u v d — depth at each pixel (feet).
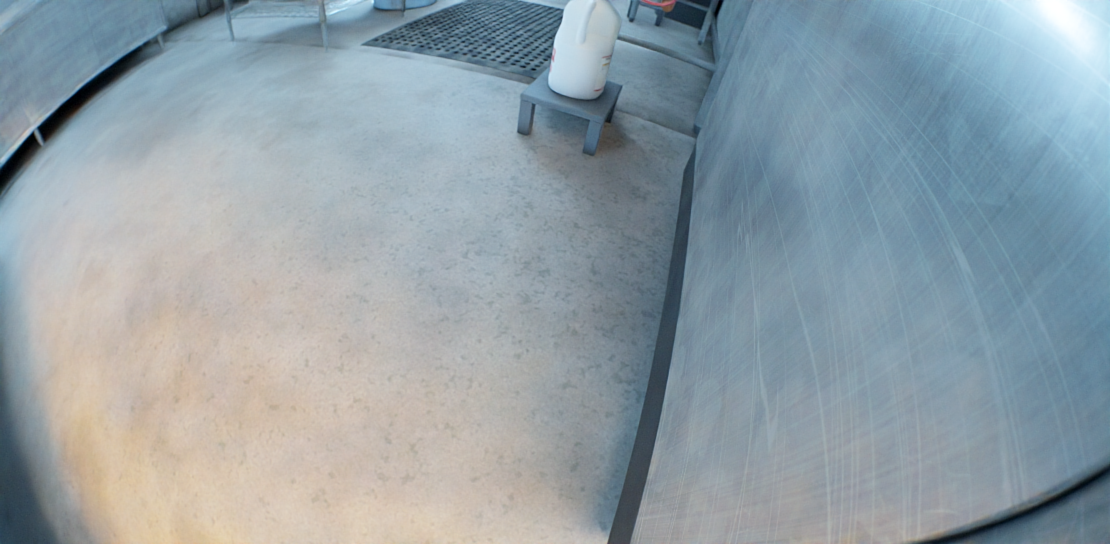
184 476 1.120
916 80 0.397
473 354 2.041
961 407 0.223
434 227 2.572
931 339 0.301
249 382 1.598
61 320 1.146
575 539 1.499
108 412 1.060
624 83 4.722
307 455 1.469
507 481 1.637
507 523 1.502
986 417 0.186
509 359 2.063
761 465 0.556
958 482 0.186
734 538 0.513
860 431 0.365
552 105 3.162
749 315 0.865
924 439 0.256
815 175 0.721
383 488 1.480
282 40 4.619
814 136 0.763
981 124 0.258
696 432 0.898
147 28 3.805
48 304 1.119
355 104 3.461
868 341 0.418
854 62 0.608
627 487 1.266
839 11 0.692
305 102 3.397
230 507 1.143
